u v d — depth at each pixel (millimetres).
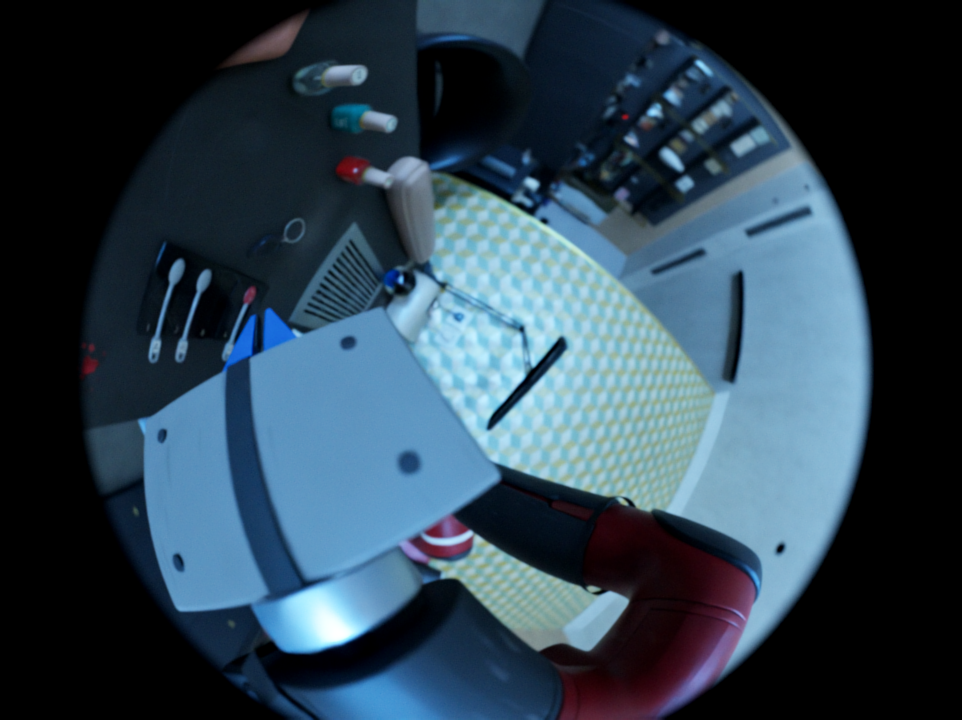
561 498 163
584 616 1045
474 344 953
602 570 101
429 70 296
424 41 140
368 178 191
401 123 201
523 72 267
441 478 56
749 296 1083
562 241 1006
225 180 73
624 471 1066
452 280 940
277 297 229
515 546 159
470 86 371
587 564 110
